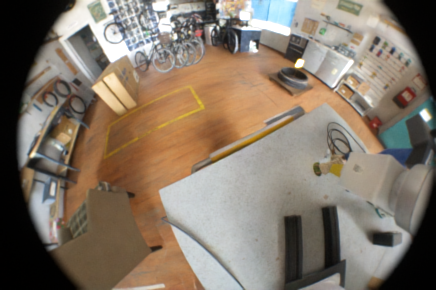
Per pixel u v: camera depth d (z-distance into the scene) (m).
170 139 1.332
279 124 0.429
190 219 0.211
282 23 2.409
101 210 0.451
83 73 1.633
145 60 2.154
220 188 0.247
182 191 0.242
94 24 0.968
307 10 1.492
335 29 1.300
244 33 2.396
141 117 1.548
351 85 1.586
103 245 0.299
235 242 0.187
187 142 1.309
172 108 1.615
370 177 0.070
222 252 0.175
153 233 0.791
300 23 1.918
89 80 1.924
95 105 1.924
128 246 0.451
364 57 1.091
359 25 0.793
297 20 1.919
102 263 0.211
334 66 1.667
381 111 1.244
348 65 1.452
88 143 1.304
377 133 1.367
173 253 0.712
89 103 1.919
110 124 1.511
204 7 3.773
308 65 2.260
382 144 1.237
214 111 1.559
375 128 1.497
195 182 0.254
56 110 0.680
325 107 0.399
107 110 1.736
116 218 0.536
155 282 0.515
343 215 0.189
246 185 0.250
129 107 1.649
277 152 0.292
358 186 0.083
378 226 0.138
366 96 1.364
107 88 1.114
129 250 0.431
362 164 0.089
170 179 1.085
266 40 3.323
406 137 0.676
